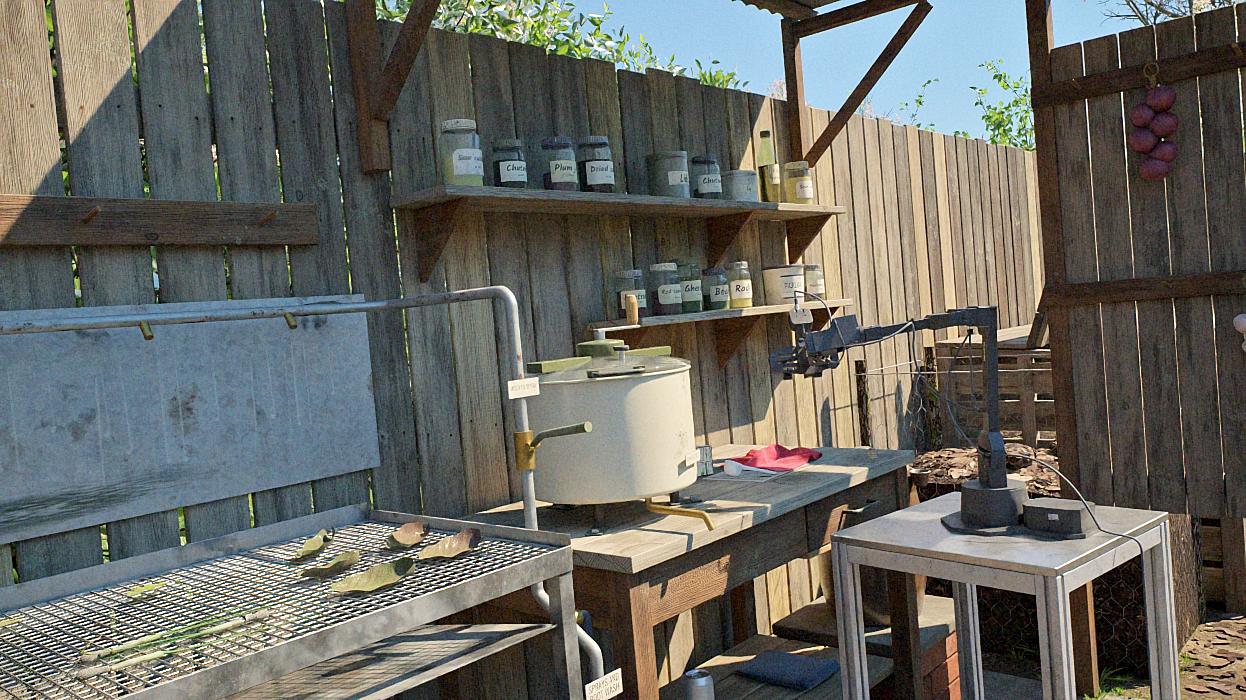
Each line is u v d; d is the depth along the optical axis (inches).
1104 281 101.77
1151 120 95.13
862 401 131.24
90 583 59.19
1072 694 64.36
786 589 121.98
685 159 99.10
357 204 77.10
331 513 71.78
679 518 73.86
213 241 67.01
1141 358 100.84
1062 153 104.34
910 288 152.66
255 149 70.83
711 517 73.23
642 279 103.32
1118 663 112.37
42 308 59.85
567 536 59.30
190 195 67.05
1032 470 121.54
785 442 123.27
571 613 59.06
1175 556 117.55
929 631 104.19
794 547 80.64
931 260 159.22
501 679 86.33
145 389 63.90
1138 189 99.68
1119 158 100.63
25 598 56.52
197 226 66.21
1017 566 65.48
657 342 104.78
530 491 64.31
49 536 59.61
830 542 85.40
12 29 59.25
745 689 94.29
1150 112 94.92
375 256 78.17
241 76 70.25
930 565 70.89
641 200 91.22
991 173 181.04
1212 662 113.24
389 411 78.55
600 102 99.49
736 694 93.27
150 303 64.71
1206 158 95.38
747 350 117.87
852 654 77.18
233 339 68.59
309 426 72.76
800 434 126.10
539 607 71.16
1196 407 97.82
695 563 70.44
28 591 56.66
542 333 91.91
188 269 66.73
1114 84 99.49
